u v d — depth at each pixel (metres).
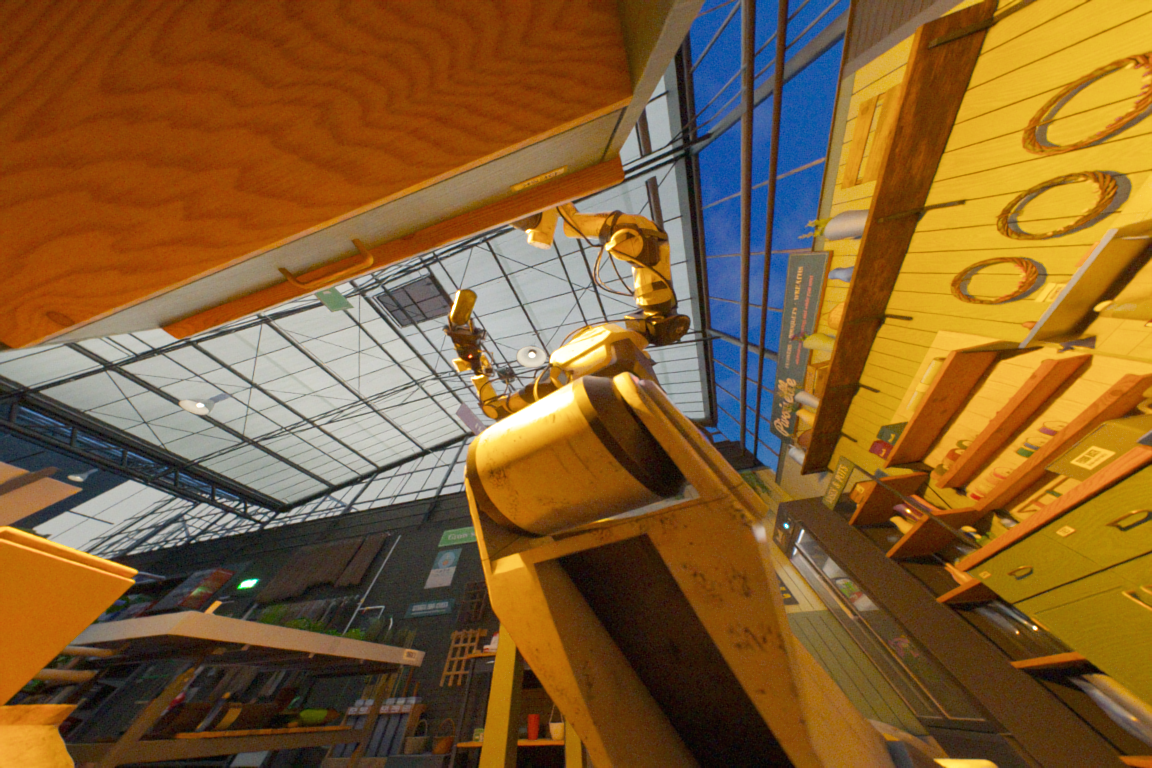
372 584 4.879
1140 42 0.856
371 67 0.216
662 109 3.091
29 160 0.246
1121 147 0.945
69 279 0.311
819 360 2.577
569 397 0.193
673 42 0.180
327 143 0.244
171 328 0.517
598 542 0.156
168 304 0.386
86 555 0.485
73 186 0.258
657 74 0.210
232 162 0.250
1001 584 1.331
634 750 0.138
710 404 5.838
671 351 5.322
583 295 4.967
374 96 0.226
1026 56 1.039
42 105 0.225
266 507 7.989
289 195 0.267
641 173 3.416
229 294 0.434
